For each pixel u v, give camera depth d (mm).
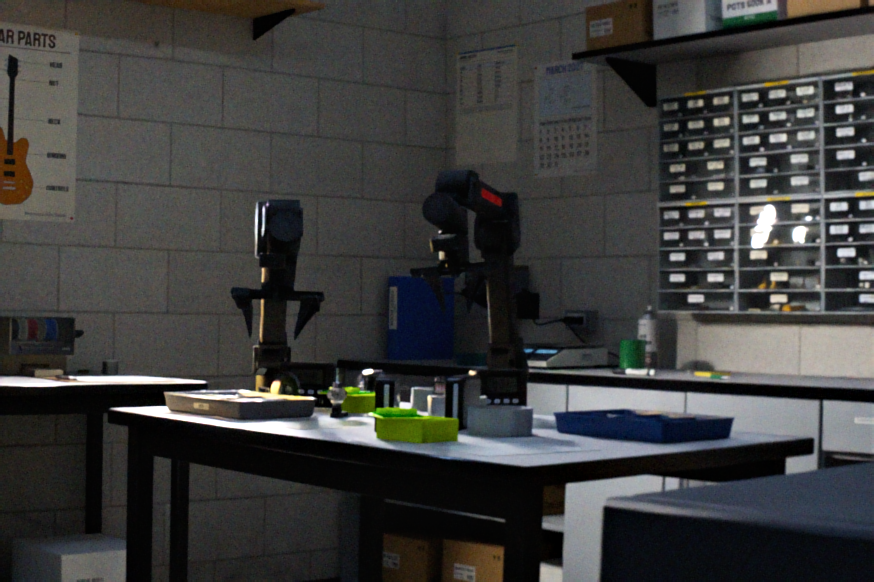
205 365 4895
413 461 2137
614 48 4448
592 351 4561
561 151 4979
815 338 4057
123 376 4266
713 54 4393
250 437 2495
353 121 5262
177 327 4842
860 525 473
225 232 4955
